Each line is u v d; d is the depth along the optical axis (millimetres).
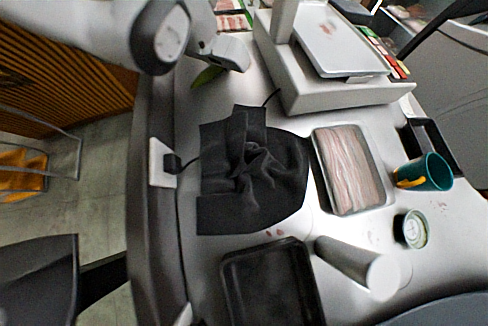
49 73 713
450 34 644
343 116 347
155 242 181
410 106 367
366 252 147
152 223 185
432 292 202
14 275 191
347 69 251
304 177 269
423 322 166
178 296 192
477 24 609
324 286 221
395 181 282
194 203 275
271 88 376
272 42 311
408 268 219
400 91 294
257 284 205
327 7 356
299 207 265
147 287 144
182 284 216
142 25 122
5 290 185
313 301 178
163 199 230
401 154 310
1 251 204
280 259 218
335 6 341
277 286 203
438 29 676
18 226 942
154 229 186
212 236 254
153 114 246
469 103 630
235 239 253
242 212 257
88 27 131
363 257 141
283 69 287
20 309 176
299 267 209
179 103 360
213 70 360
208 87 378
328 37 289
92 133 1291
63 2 109
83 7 122
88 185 1104
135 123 224
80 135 1286
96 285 295
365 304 202
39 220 964
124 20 115
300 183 260
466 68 621
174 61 177
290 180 267
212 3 226
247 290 202
